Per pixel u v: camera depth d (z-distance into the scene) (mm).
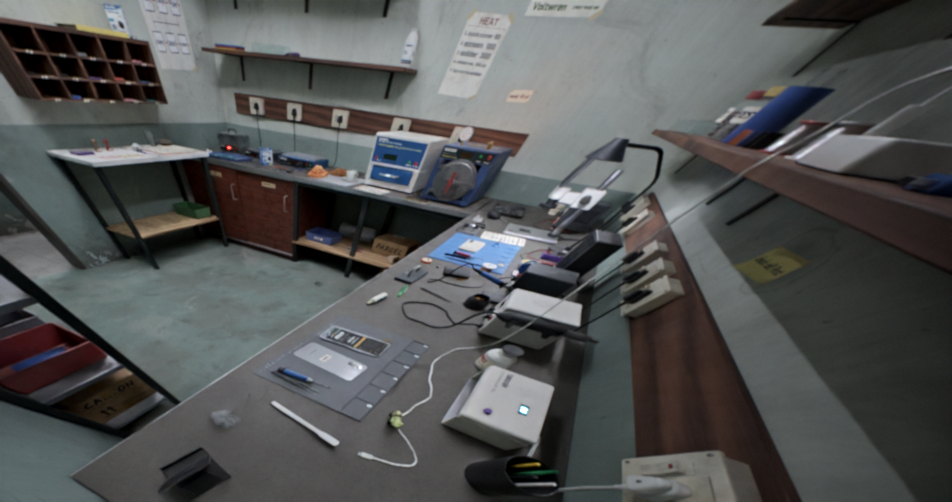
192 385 1394
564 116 1372
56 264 2076
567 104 1337
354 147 1883
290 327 1785
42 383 779
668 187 1116
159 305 1831
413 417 522
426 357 645
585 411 546
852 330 293
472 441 496
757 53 1042
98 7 1334
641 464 333
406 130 1659
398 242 2058
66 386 800
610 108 1292
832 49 811
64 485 364
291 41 1576
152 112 1749
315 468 437
